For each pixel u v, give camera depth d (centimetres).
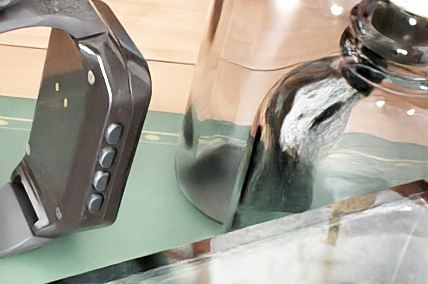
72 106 20.3
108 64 18.9
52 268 22.1
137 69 19.2
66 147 20.8
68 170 20.8
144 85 19.3
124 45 19.3
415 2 14.1
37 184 22.5
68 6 18.8
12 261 22.2
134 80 19.2
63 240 22.9
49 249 22.6
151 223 23.7
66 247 22.7
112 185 20.6
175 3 32.6
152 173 25.3
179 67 29.5
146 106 19.5
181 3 32.6
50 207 21.9
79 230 21.6
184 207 24.4
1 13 18.2
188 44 30.6
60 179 21.2
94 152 19.9
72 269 22.2
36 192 22.4
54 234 21.8
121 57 19.1
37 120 22.4
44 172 22.2
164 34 30.9
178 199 24.6
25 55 29.0
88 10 19.1
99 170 20.2
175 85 28.7
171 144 26.3
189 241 23.4
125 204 24.2
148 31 30.9
